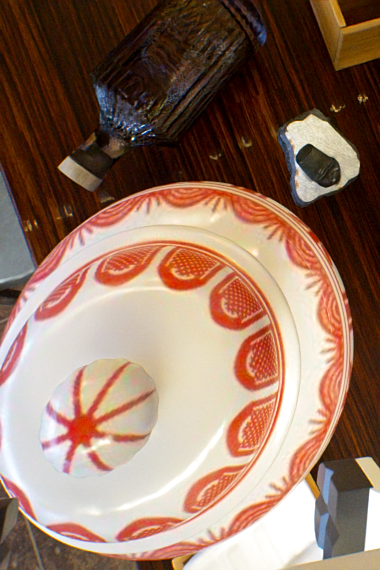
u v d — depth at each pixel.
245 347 0.145
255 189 0.420
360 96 0.463
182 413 0.131
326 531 0.095
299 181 0.409
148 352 0.131
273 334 0.166
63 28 0.402
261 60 0.444
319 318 0.205
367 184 0.449
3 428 0.122
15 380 0.124
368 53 0.453
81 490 0.122
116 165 0.393
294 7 0.462
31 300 0.153
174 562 0.324
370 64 0.473
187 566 0.315
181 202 0.201
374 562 0.059
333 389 0.208
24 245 0.602
